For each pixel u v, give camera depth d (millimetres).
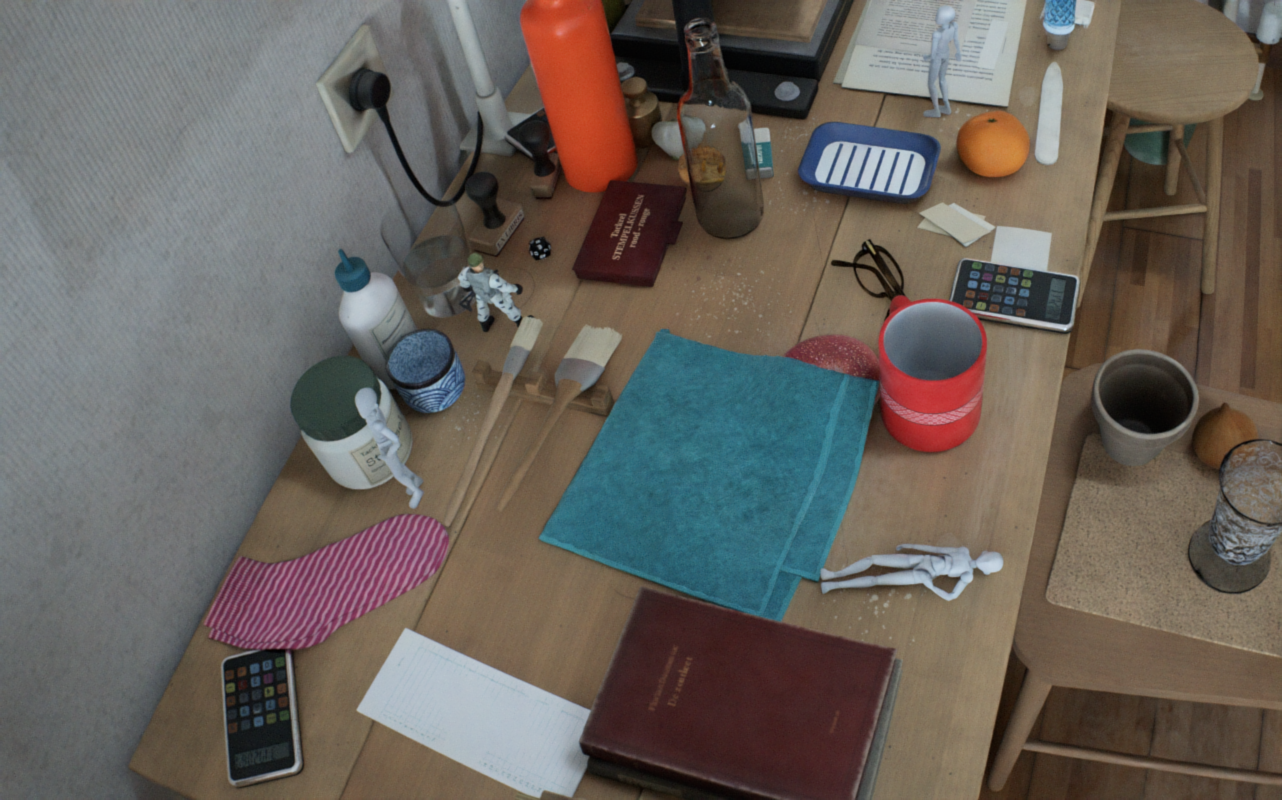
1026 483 898
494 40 1215
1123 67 1707
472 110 1199
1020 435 926
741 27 1187
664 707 753
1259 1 2273
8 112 620
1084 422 1314
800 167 1097
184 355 827
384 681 814
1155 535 1214
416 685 812
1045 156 1116
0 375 647
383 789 764
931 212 1076
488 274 956
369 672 821
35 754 698
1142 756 1336
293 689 805
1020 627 1164
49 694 711
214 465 880
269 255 913
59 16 645
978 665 808
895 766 765
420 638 836
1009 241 1053
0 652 663
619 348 1003
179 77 769
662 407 950
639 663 773
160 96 754
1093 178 1101
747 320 1014
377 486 925
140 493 795
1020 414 939
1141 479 1258
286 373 961
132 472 784
